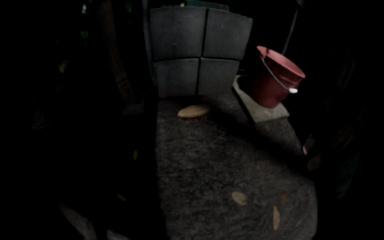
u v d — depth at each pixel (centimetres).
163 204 24.4
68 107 42.4
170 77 44.3
